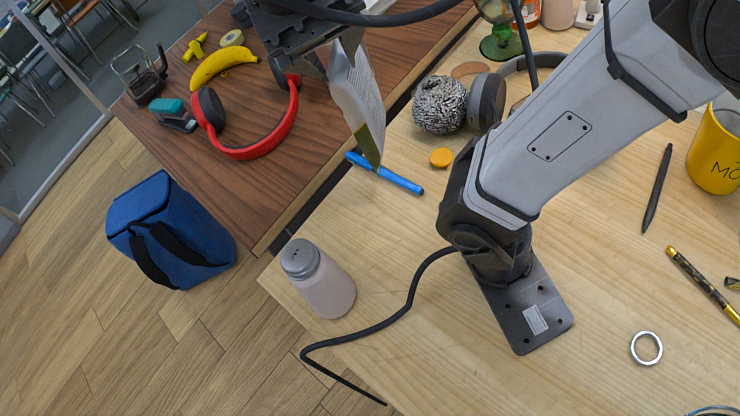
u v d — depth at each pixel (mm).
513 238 327
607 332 371
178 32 2809
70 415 1334
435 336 425
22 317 1730
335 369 1174
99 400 1336
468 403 379
